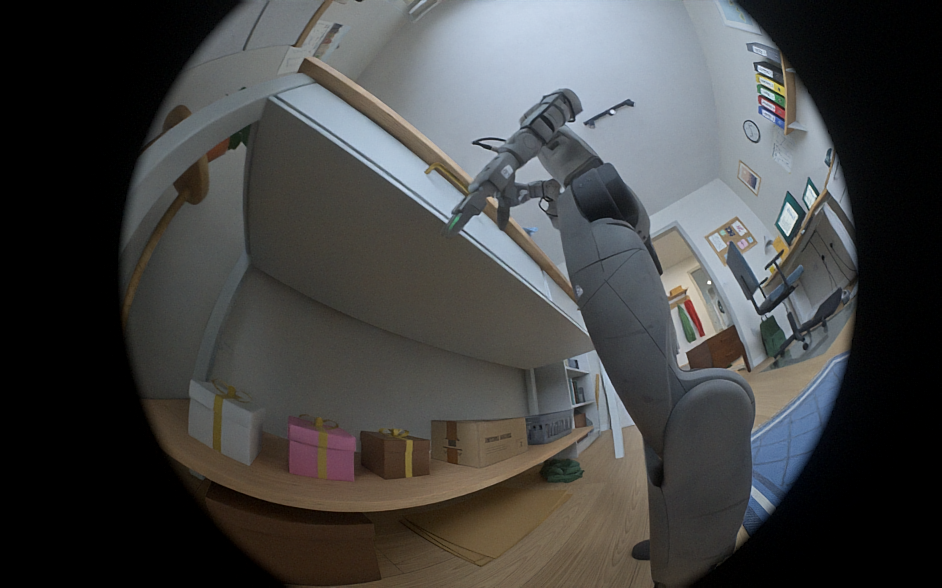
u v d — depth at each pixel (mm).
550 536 236
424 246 412
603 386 1969
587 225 223
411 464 338
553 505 399
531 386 1343
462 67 1123
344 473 212
